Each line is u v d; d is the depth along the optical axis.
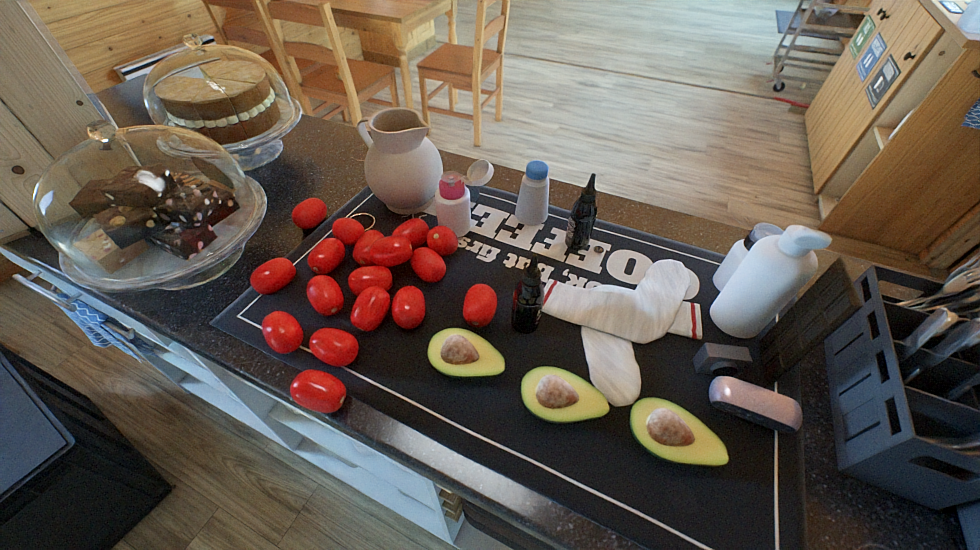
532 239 0.717
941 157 1.678
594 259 0.683
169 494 1.269
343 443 1.020
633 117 2.911
